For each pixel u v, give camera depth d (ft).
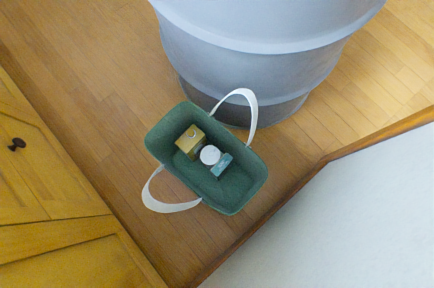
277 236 1.951
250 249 2.275
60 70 3.605
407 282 0.640
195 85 2.508
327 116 3.419
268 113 2.886
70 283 1.570
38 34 3.742
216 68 2.019
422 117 1.500
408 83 3.520
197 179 3.227
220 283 2.071
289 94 2.441
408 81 3.527
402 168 1.244
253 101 1.907
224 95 2.446
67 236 1.836
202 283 2.638
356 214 1.204
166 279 2.980
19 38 3.729
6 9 3.845
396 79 3.535
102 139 3.370
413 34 3.697
